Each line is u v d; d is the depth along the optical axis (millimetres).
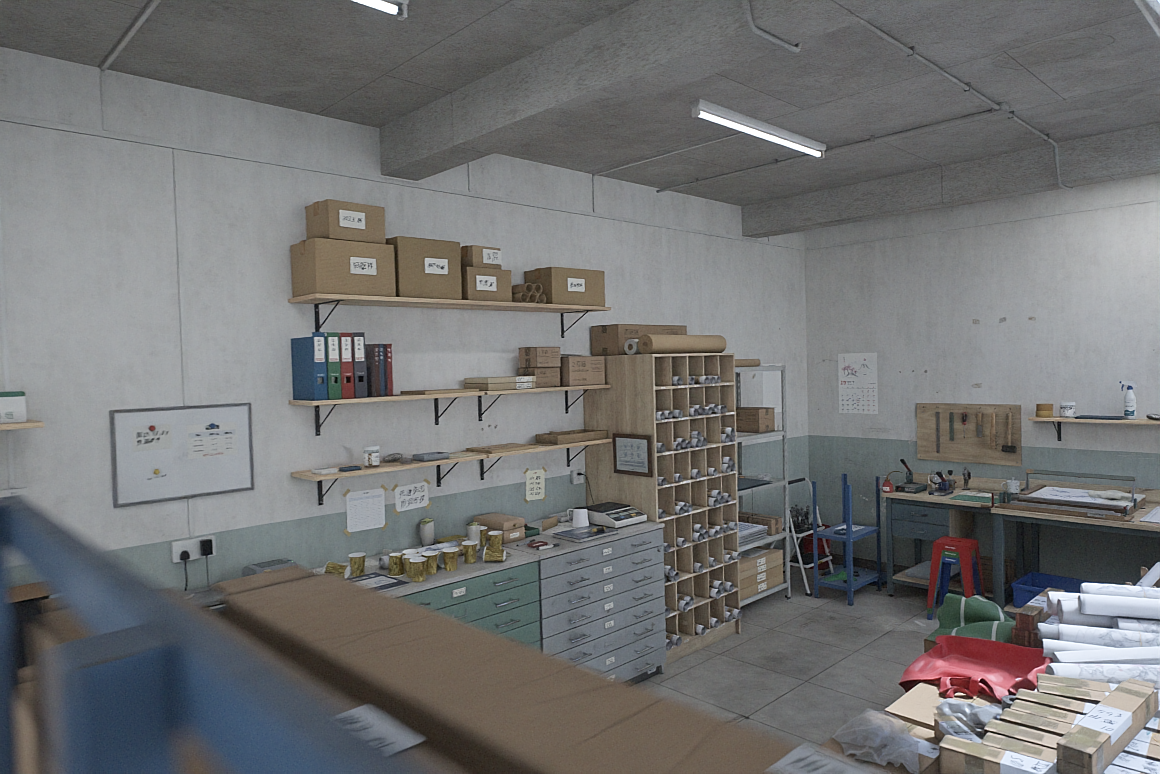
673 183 5305
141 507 3157
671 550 4607
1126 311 5143
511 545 4019
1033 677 3134
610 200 5103
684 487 4772
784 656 4707
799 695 4156
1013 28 2920
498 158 4447
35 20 2632
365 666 363
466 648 382
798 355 6784
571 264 4854
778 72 3302
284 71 3139
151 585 260
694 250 5738
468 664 362
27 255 2888
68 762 191
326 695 332
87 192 3022
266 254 3513
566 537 4100
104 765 193
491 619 3588
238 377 3427
